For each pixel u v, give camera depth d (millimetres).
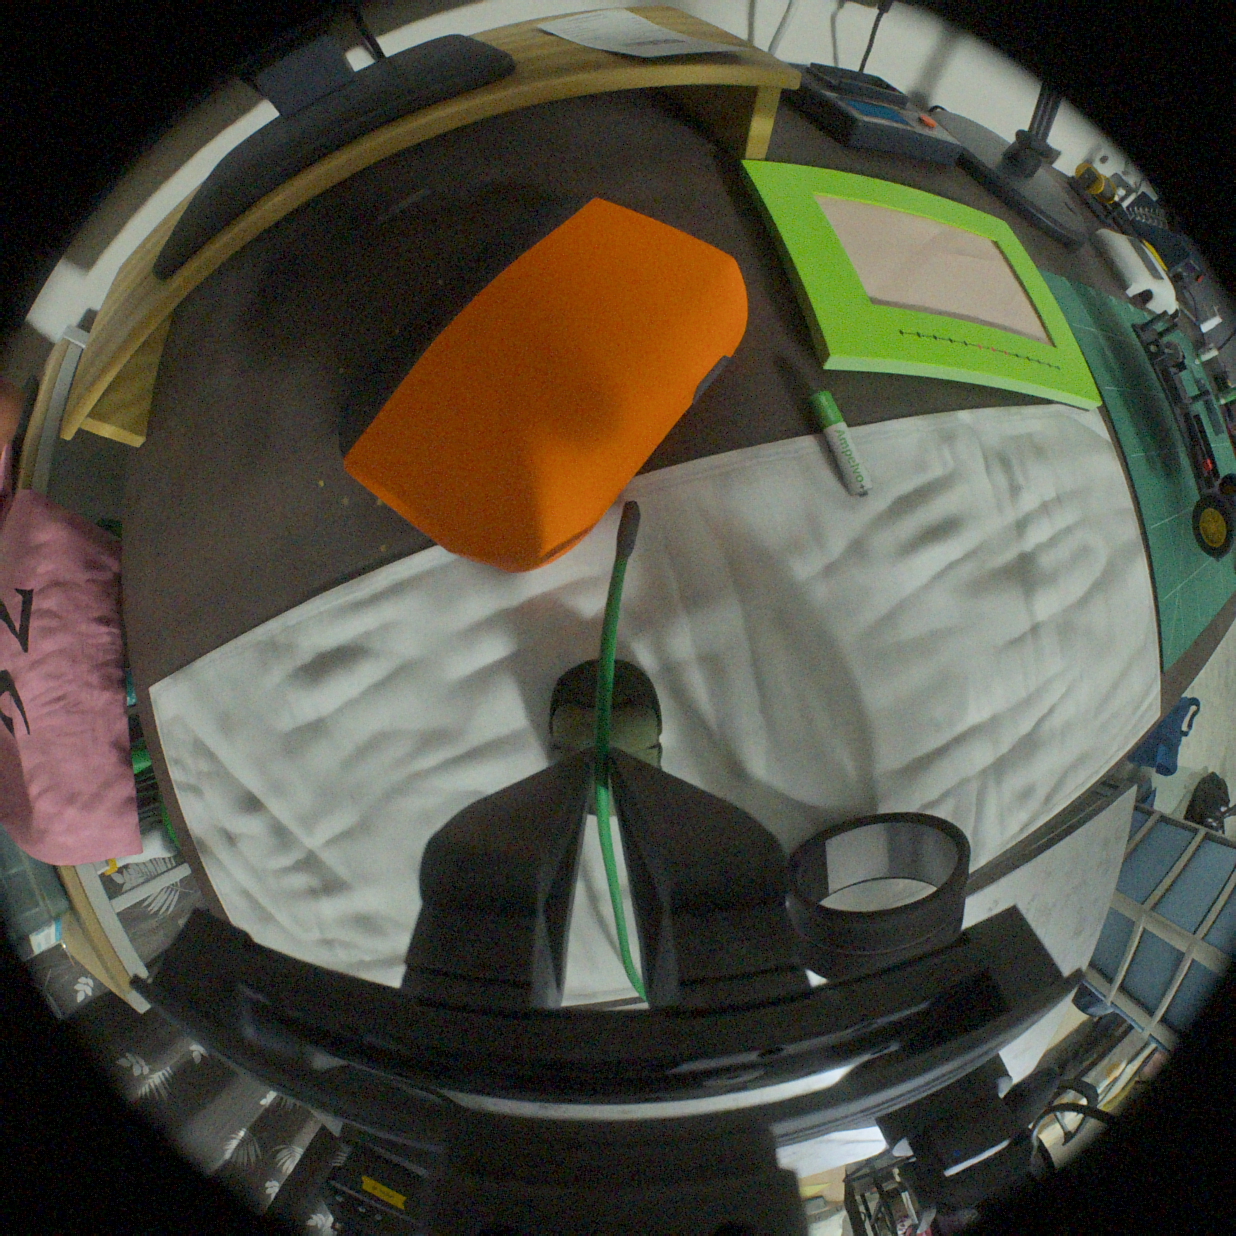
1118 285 152
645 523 171
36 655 106
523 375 135
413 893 176
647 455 151
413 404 136
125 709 191
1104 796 240
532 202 173
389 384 135
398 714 175
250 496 180
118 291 100
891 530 168
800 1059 53
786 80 90
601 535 171
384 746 175
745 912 63
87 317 120
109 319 99
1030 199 136
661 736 171
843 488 167
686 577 171
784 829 169
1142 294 149
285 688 177
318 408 178
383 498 140
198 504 182
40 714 104
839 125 148
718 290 134
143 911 298
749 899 64
